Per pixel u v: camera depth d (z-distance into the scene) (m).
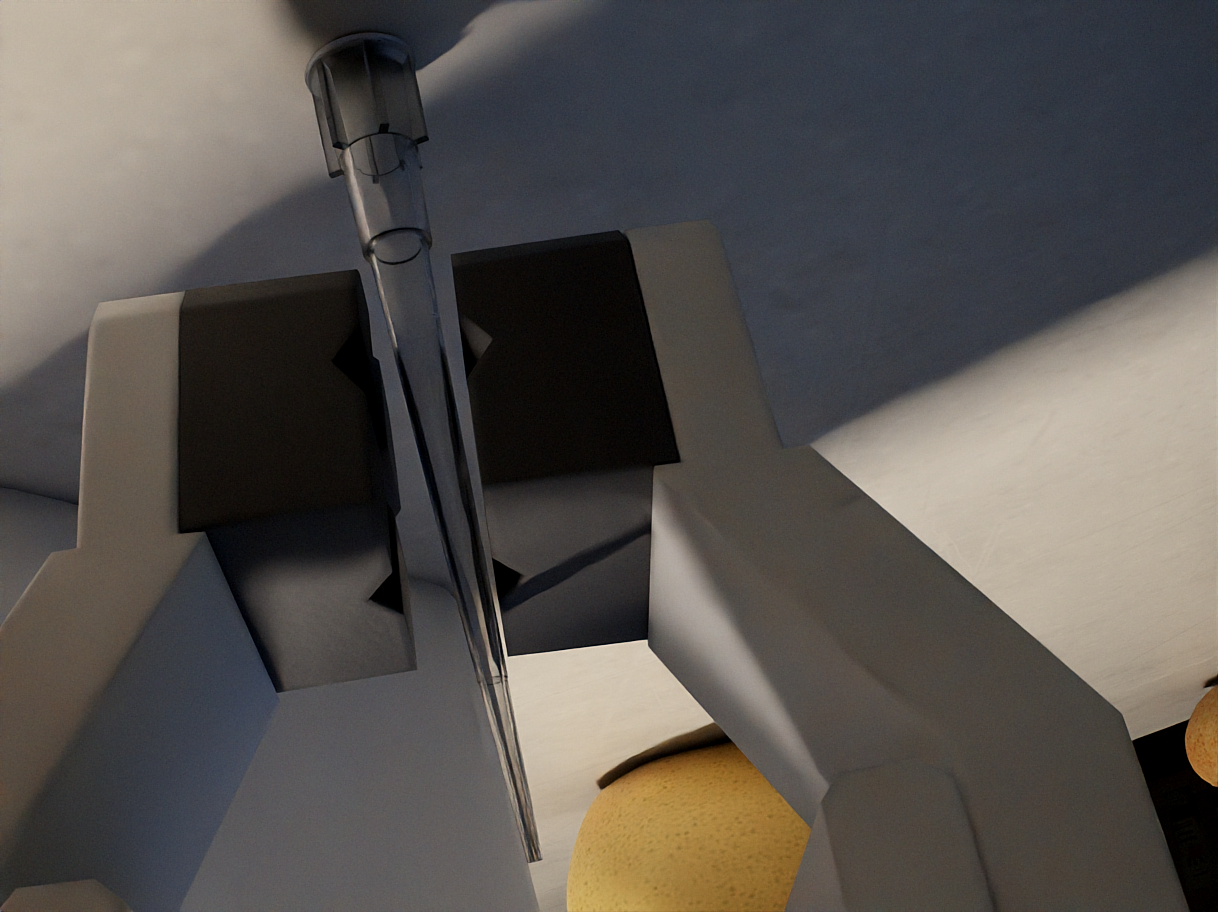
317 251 0.111
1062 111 0.118
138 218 0.101
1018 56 0.109
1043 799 0.058
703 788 0.322
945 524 0.222
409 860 0.162
